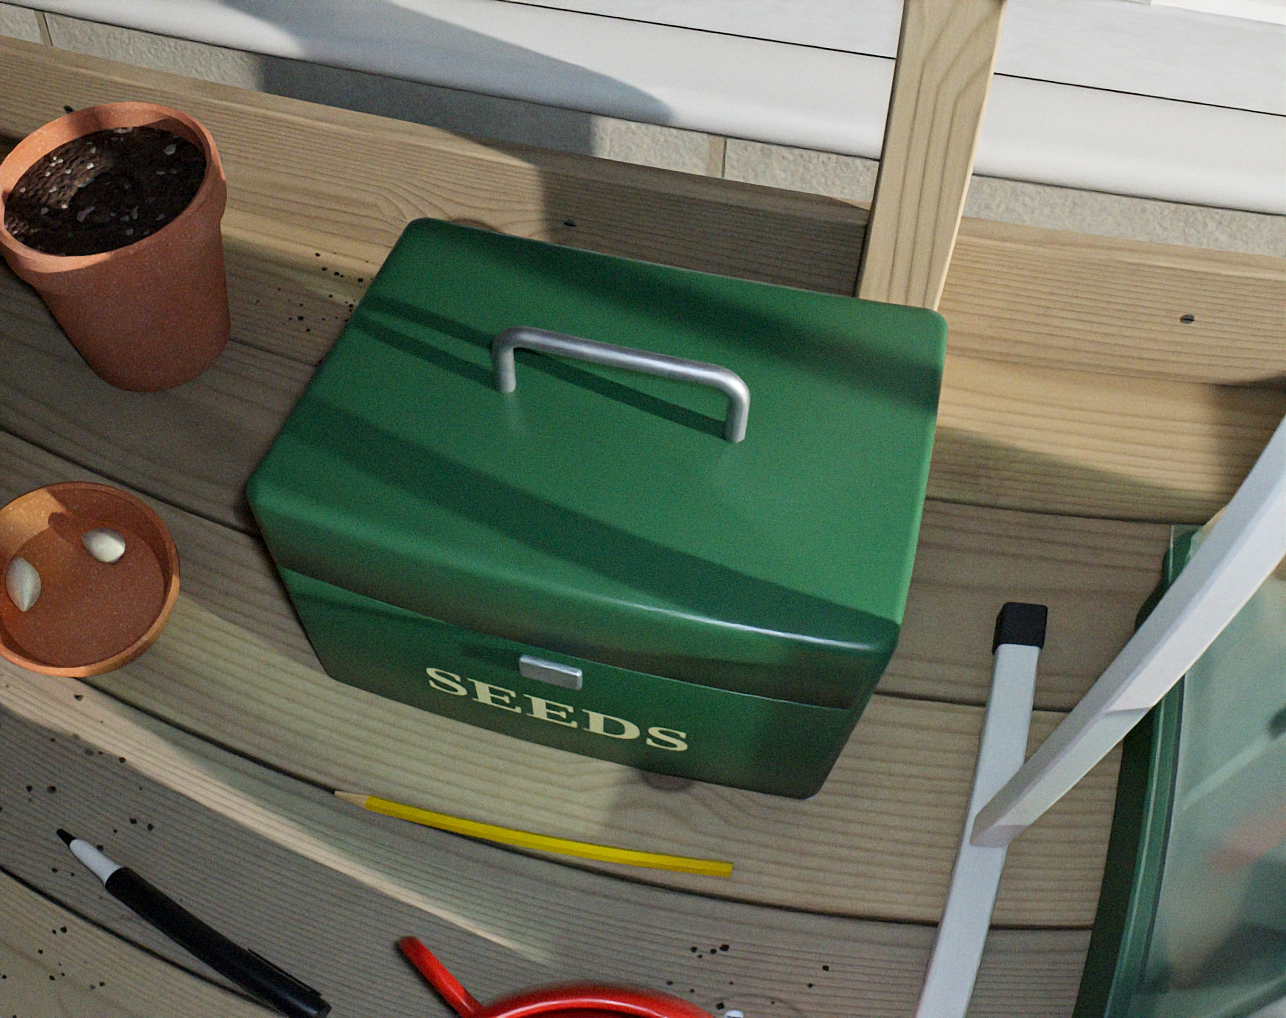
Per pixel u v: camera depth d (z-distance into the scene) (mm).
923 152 461
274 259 658
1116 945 252
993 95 570
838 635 296
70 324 536
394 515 344
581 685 347
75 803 365
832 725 321
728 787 379
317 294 634
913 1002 278
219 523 507
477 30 644
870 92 579
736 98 583
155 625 428
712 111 583
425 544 335
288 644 446
